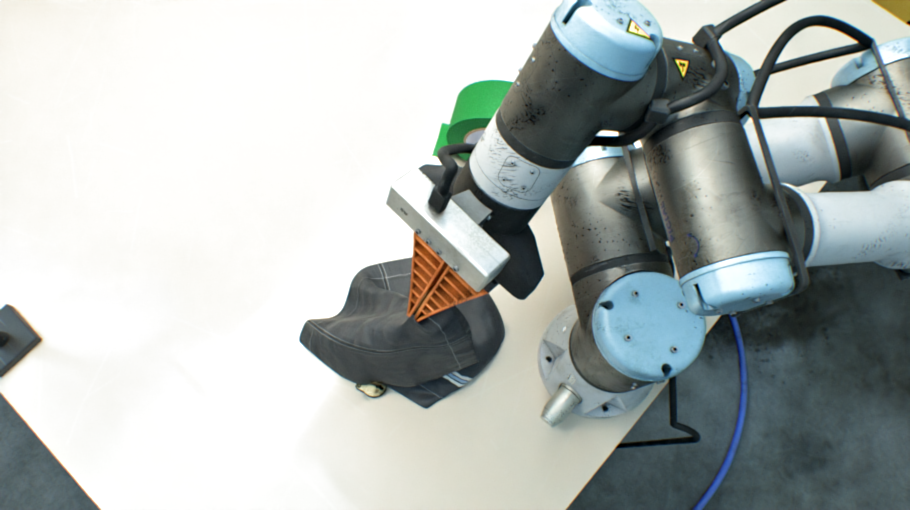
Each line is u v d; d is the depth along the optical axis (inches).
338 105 31.70
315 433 27.00
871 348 62.93
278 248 29.47
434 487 26.35
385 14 33.31
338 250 29.43
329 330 26.12
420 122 31.40
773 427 60.70
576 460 26.65
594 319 20.83
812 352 62.83
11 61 32.55
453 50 32.64
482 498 26.21
